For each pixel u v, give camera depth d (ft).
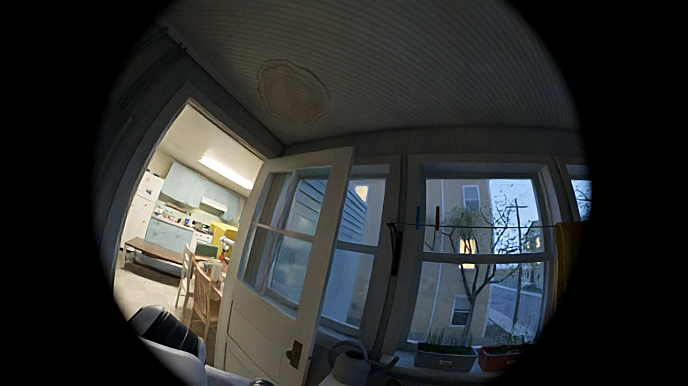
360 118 3.248
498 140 2.141
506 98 1.689
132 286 2.807
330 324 2.293
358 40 1.759
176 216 9.089
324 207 2.578
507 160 1.912
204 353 0.309
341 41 1.815
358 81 2.430
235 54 2.065
